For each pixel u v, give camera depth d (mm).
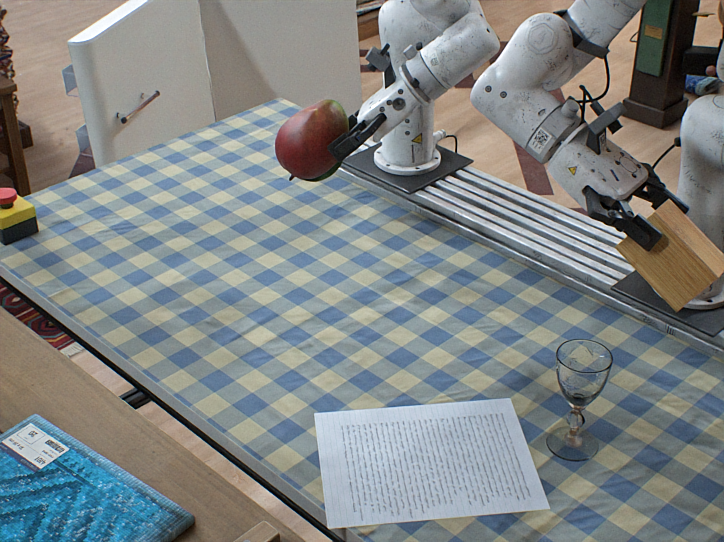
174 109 2986
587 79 4398
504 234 1819
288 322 1676
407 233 1900
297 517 2369
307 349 1618
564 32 1336
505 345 1625
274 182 2059
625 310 1690
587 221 1855
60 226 1923
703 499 1355
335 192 2026
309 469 1402
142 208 1977
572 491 1367
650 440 1447
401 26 1845
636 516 1331
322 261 1824
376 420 1481
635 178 1341
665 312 1617
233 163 2126
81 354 2864
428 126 1964
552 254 1765
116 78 2705
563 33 1336
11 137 3411
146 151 2171
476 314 1693
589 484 1378
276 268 1806
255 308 1708
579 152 1329
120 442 1400
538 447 1436
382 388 1540
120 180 2068
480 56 1608
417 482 1381
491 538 1301
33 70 4493
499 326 1666
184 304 1718
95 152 2745
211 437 1491
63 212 1965
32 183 3664
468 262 1820
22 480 1322
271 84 3247
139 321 1679
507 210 1886
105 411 1452
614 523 1321
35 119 4091
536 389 1537
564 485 1376
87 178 2075
